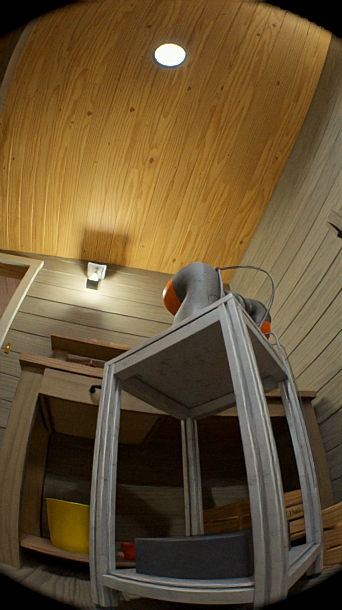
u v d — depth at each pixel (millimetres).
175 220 2184
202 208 2130
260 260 2148
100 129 1591
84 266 2277
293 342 1542
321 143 1398
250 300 1203
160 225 2203
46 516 859
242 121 1626
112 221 2126
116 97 1432
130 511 1023
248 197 2084
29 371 905
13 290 2600
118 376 693
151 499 1102
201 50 1192
